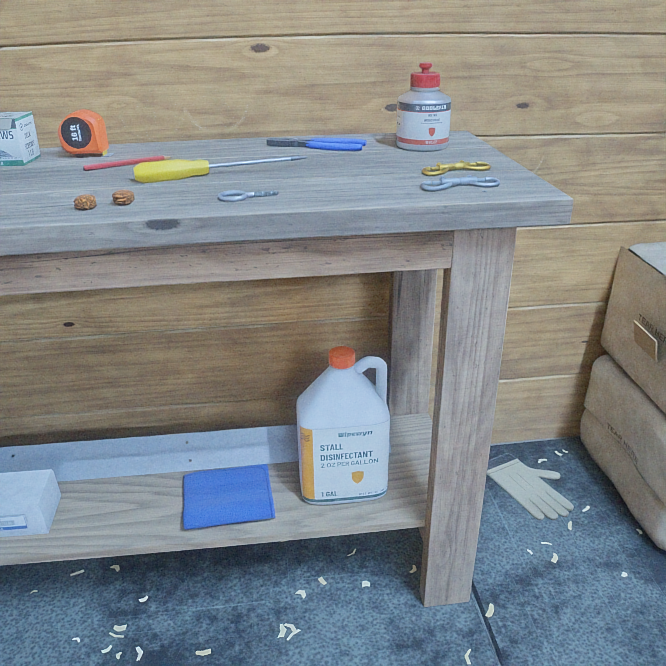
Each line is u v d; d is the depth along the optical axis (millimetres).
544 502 1448
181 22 1127
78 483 1251
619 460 1433
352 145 1081
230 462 1294
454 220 831
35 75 1136
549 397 1615
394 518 1164
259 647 1142
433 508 1097
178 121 1205
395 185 896
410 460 1306
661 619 1176
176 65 1159
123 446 1326
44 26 1101
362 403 1112
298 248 852
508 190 872
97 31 1116
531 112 1280
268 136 1239
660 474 1276
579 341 1548
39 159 1073
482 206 826
